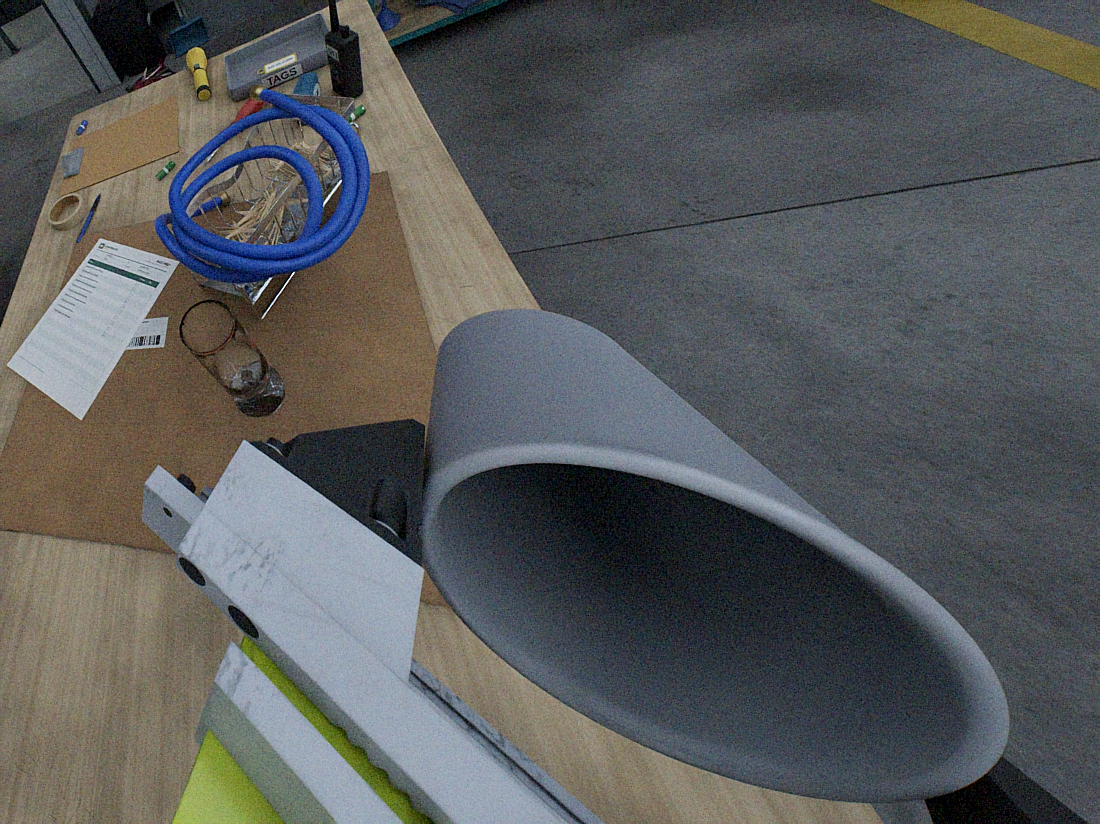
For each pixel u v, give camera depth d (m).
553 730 0.318
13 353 0.755
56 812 0.399
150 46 2.953
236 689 0.077
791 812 0.279
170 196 0.545
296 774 0.071
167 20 3.471
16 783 0.421
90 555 0.501
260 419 0.501
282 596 0.086
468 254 0.520
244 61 1.005
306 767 0.071
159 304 0.672
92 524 0.515
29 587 0.511
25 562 0.530
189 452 0.514
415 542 0.101
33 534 0.545
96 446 0.572
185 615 0.432
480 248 0.519
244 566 0.090
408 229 0.571
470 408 0.136
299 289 0.580
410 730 0.075
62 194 1.007
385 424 0.142
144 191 0.879
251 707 0.076
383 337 0.498
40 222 0.980
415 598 0.089
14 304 0.838
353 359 0.497
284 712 0.076
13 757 0.432
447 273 0.516
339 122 0.520
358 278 0.554
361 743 0.076
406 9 1.947
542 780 0.084
